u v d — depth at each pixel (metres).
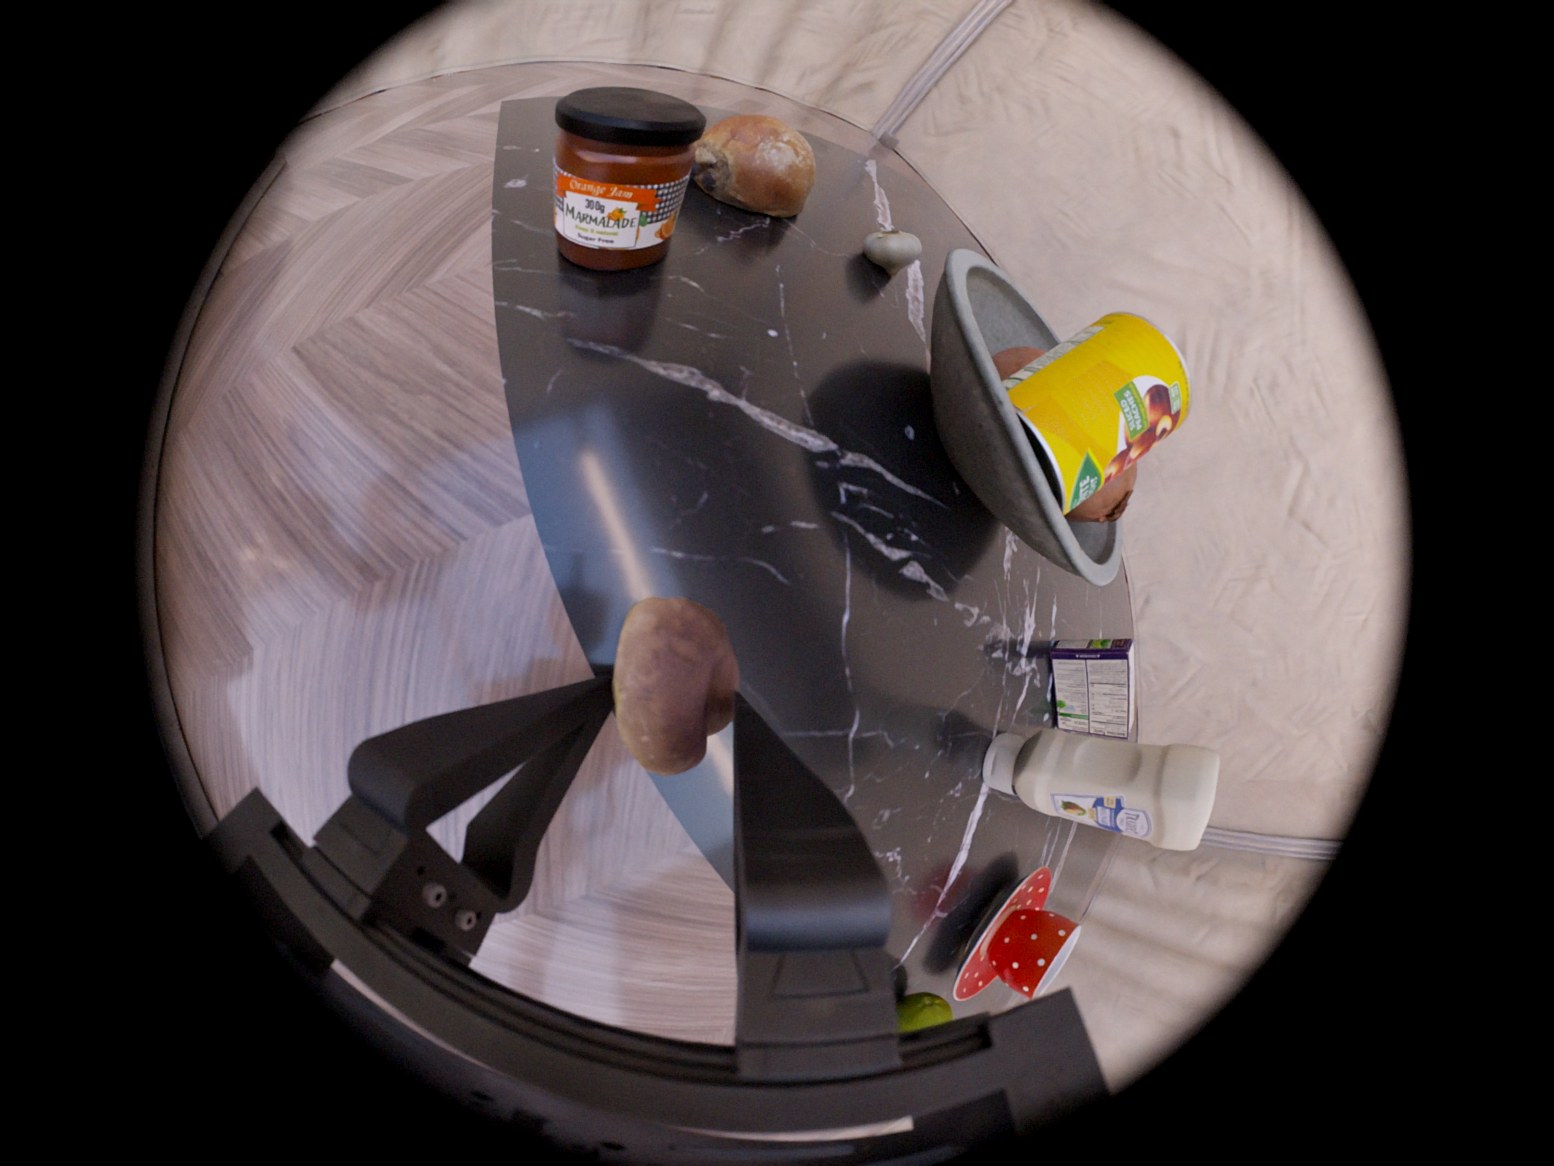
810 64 0.234
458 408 0.098
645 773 0.109
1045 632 0.241
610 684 0.099
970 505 0.212
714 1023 0.084
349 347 0.071
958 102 0.263
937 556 0.188
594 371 0.123
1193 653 0.322
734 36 0.172
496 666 0.094
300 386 0.058
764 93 0.273
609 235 0.108
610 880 0.093
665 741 0.075
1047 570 0.256
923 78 0.243
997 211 0.363
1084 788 0.114
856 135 0.350
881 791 0.149
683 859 0.106
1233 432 0.215
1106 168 0.181
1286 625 0.167
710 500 0.137
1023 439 0.113
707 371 0.145
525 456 0.108
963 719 0.180
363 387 0.076
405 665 0.078
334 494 0.070
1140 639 0.418
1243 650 0.236
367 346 0.076
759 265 0.172
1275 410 0.144
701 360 0.145
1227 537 0.255
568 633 0.107
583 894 0.086
